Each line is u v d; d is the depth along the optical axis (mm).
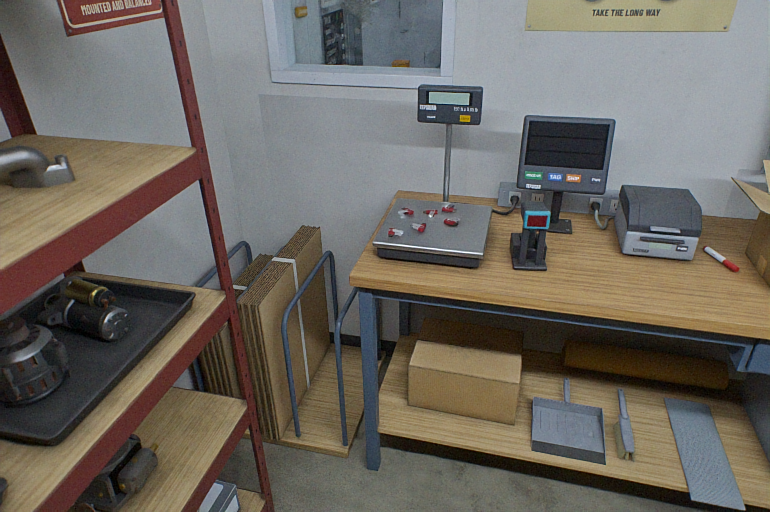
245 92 2152
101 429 1044
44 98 1408
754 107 1751
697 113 1798
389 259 1698
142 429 1559
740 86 1732
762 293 1507
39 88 1391
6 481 903
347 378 2473
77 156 1204
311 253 2278
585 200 1933
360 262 1685
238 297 2008
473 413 2003
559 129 1731
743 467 1822
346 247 2398
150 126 1810
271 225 2439
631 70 1782
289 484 2038
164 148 1245
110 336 1248
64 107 1470
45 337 1094
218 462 1482
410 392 2036
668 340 2235
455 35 1859
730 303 1469
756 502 1716
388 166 2157
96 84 1569
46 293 1382
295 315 2179
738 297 1492
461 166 2083
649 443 1908
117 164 1157
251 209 2422
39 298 1363
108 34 1594
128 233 1761
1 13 1277
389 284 1601
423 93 1749
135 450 1391
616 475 1805
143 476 1362
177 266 2039
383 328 2574
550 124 1734
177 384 2126
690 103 1788
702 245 1744
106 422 1059
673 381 2126
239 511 1814
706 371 2083
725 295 1501
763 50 1672
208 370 2105
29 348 1060
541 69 1845
